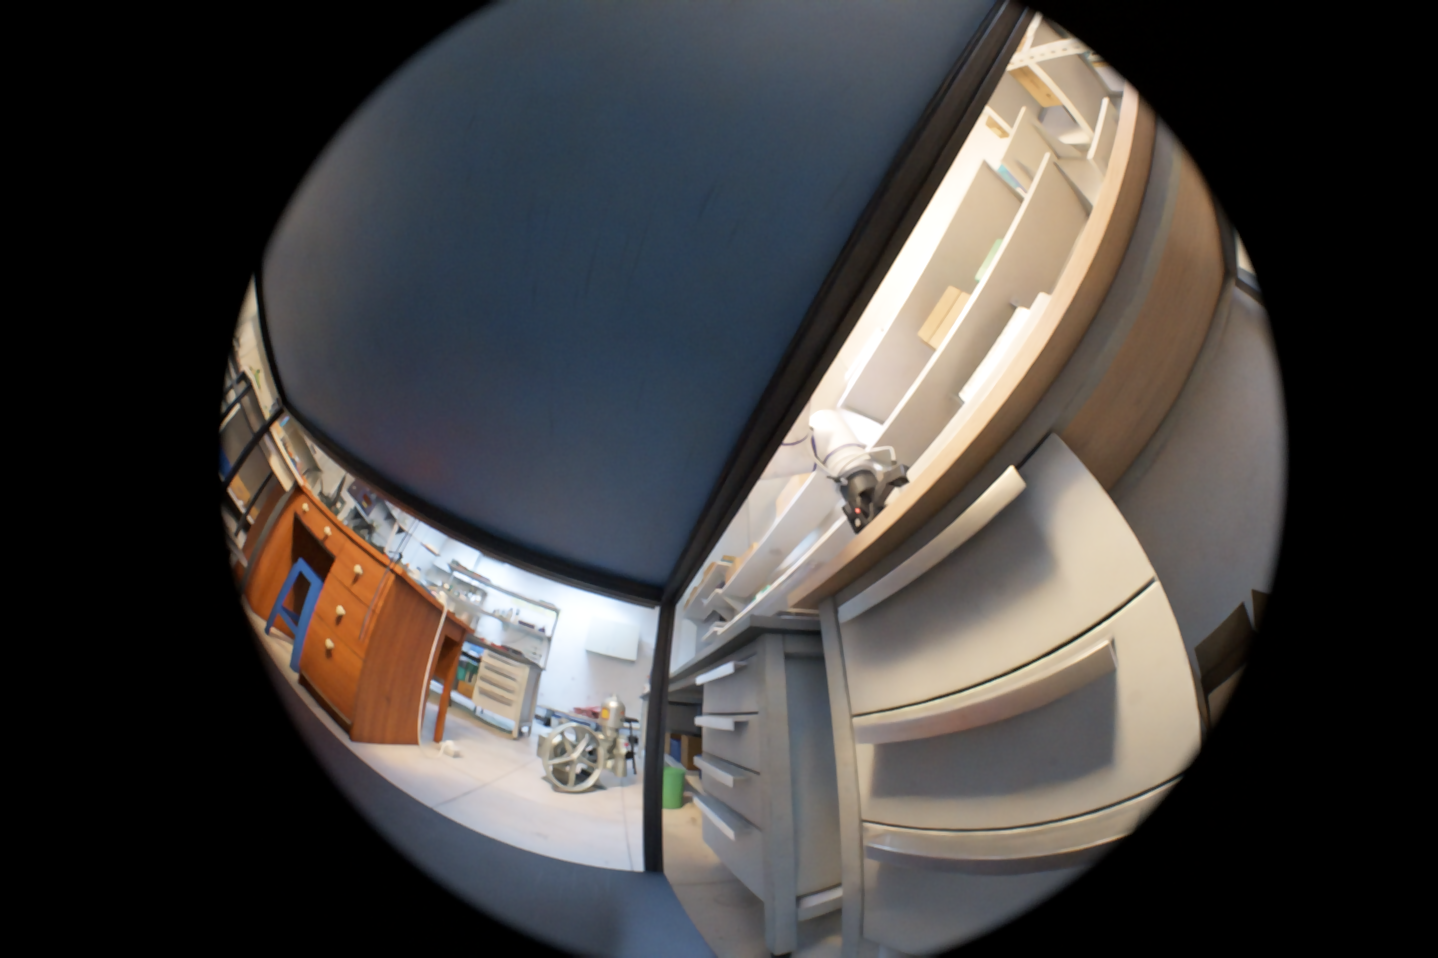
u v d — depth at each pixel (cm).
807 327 23.1
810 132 13.6
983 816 7.2
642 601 58.7
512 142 10.1
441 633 72.9
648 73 8.6
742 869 18.6
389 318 17.2
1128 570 8.8
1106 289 11.4
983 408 22.9
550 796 52.6
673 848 38.4
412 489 40.2
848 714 29.6
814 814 26.9
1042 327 16.7
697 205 18.1
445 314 20.0
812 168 15.9
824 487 133.5
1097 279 11.2
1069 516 15.3
